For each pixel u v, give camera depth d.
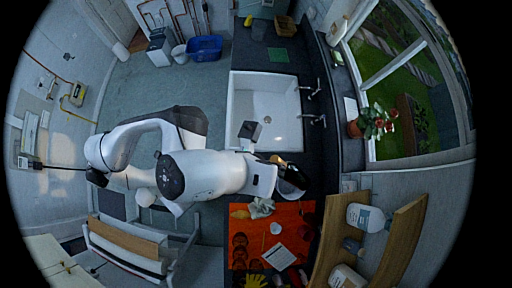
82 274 0.192
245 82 1.089
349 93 0.708
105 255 0.594
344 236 0.412
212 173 0.211
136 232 0.858
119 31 1.619
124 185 0.505
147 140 1.760
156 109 1.830
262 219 0.798
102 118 1.799
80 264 0.389
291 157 0.860
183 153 0.203
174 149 0.261
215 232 1.600
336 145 0.721
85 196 1.423
